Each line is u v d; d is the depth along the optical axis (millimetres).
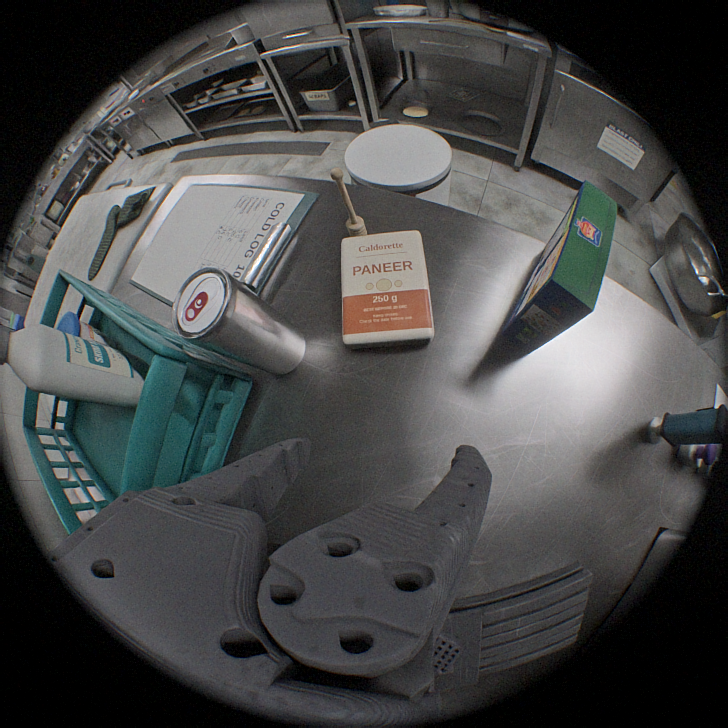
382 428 282
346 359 303
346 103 1381
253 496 71
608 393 240
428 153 637
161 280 378
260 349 228
